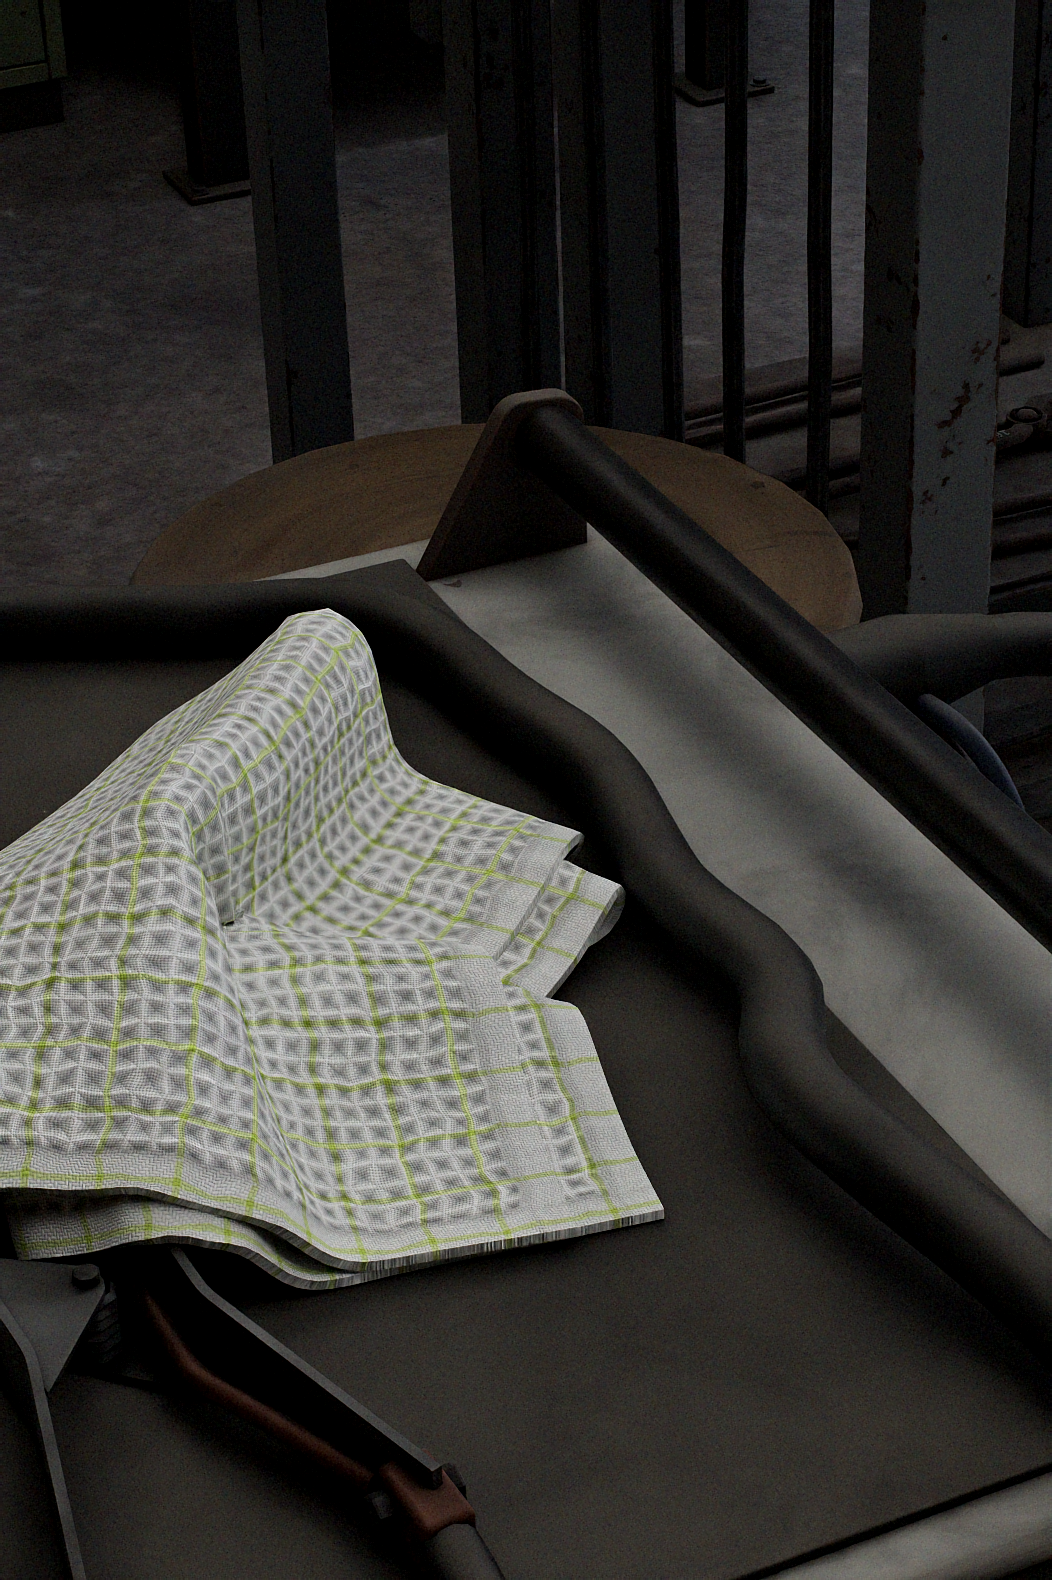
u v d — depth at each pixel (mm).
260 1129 746
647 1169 783
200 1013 752
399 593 991
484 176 1750
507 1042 799
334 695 864
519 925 853
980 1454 696
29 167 3295
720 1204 771
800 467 2166
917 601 1467
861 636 1035
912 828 913
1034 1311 702
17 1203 738
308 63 2044
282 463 1414
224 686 882
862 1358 723
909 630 1038
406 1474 667
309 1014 795
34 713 978
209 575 1328
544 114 1747
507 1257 757
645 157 1669
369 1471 676
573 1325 736
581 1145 784
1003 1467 693
